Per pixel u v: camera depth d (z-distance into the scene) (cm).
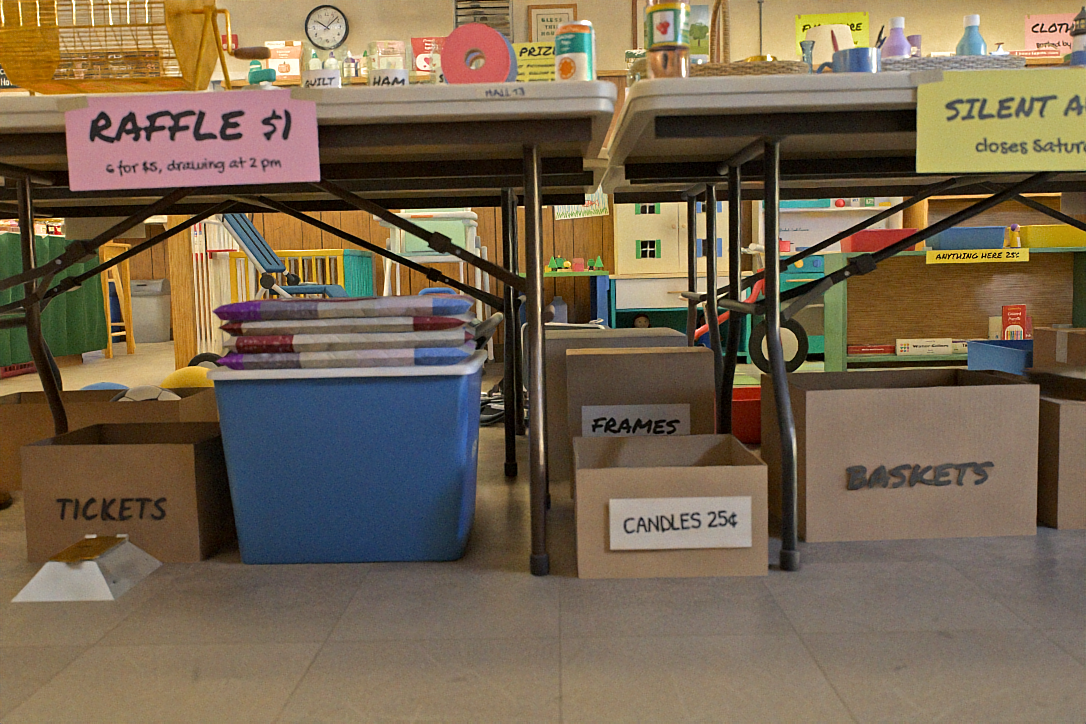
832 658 119.7
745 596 143.0
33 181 190.0
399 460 161.4
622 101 515.2
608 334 232.8
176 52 168.4
